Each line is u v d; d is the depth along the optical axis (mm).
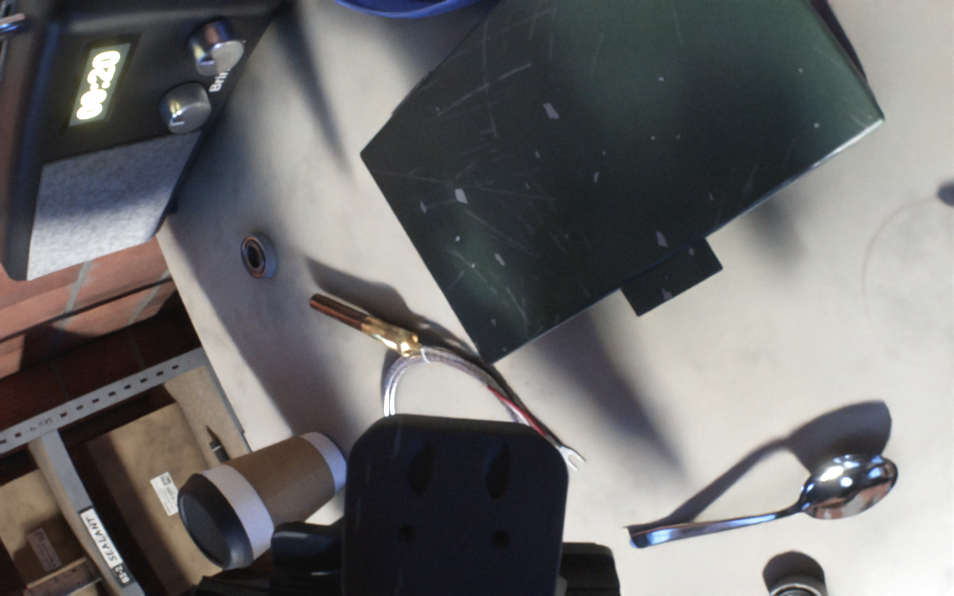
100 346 1525
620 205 185
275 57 349
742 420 247
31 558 1013
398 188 235
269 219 394
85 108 271
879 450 212
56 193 313
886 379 205
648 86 169
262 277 404
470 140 210
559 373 296
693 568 281
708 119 162
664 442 272
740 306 235
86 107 271
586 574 201
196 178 437
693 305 247
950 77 159
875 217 194
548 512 134
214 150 413
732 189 164
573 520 317
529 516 134
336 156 342
